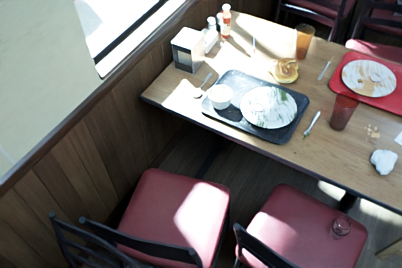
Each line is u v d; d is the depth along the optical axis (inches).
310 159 54.30
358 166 53.37
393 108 59.93
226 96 61.44
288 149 55.50
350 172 52.78
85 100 55.12
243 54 69.16
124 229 58.94
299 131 57.58
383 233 77.14
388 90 61.42
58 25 45.41
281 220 59.21
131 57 60.96
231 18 76.23
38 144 50.19
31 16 41.55
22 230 54.32
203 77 65.55
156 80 65.33
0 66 40.60
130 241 44.68
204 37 70.96
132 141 72.59
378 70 64.64
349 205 77.23
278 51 69.48
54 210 59.22
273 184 84.94
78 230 44.37
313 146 55.74
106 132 63.42
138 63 63.18
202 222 59.30
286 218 59.39
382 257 72.99
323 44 70.46
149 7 65.27
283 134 57.08
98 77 56.04
